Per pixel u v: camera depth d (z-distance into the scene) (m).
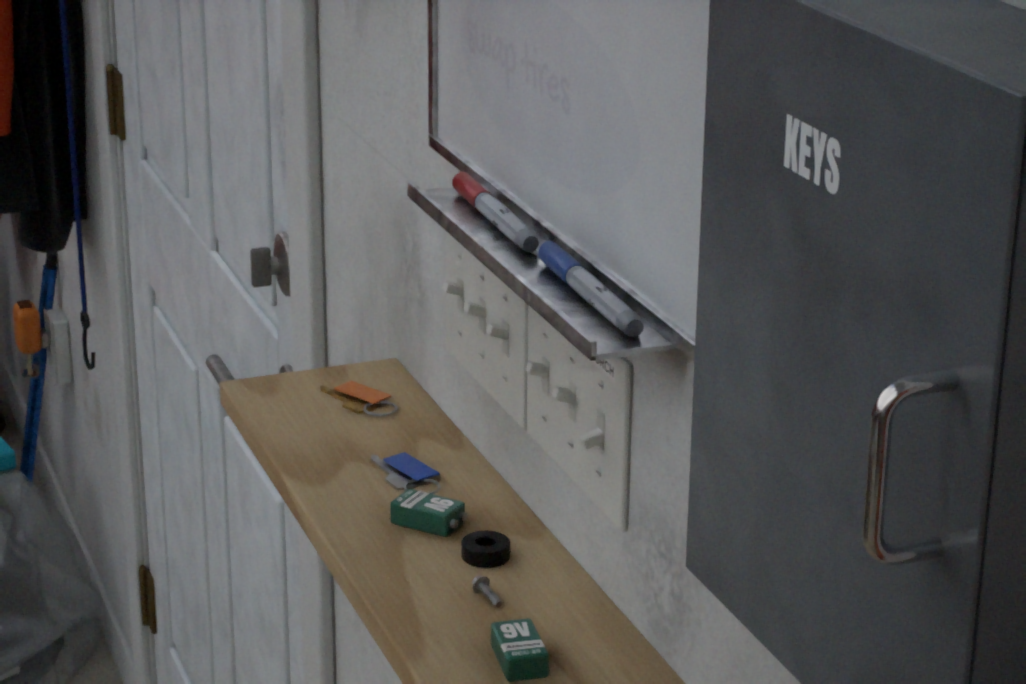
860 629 0.869
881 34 0.796
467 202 1.413
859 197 0.825
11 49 2.896
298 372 1.692
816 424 0.883
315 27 1.817
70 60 2.989
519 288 1.250
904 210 0.794
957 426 0.779
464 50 1.449
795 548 0.916
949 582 0.798
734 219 0.931
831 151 0.840
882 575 0.846
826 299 0.861
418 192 1.411
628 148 1.206
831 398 0.867
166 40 2.451
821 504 0.888
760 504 0.943
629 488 1.291
